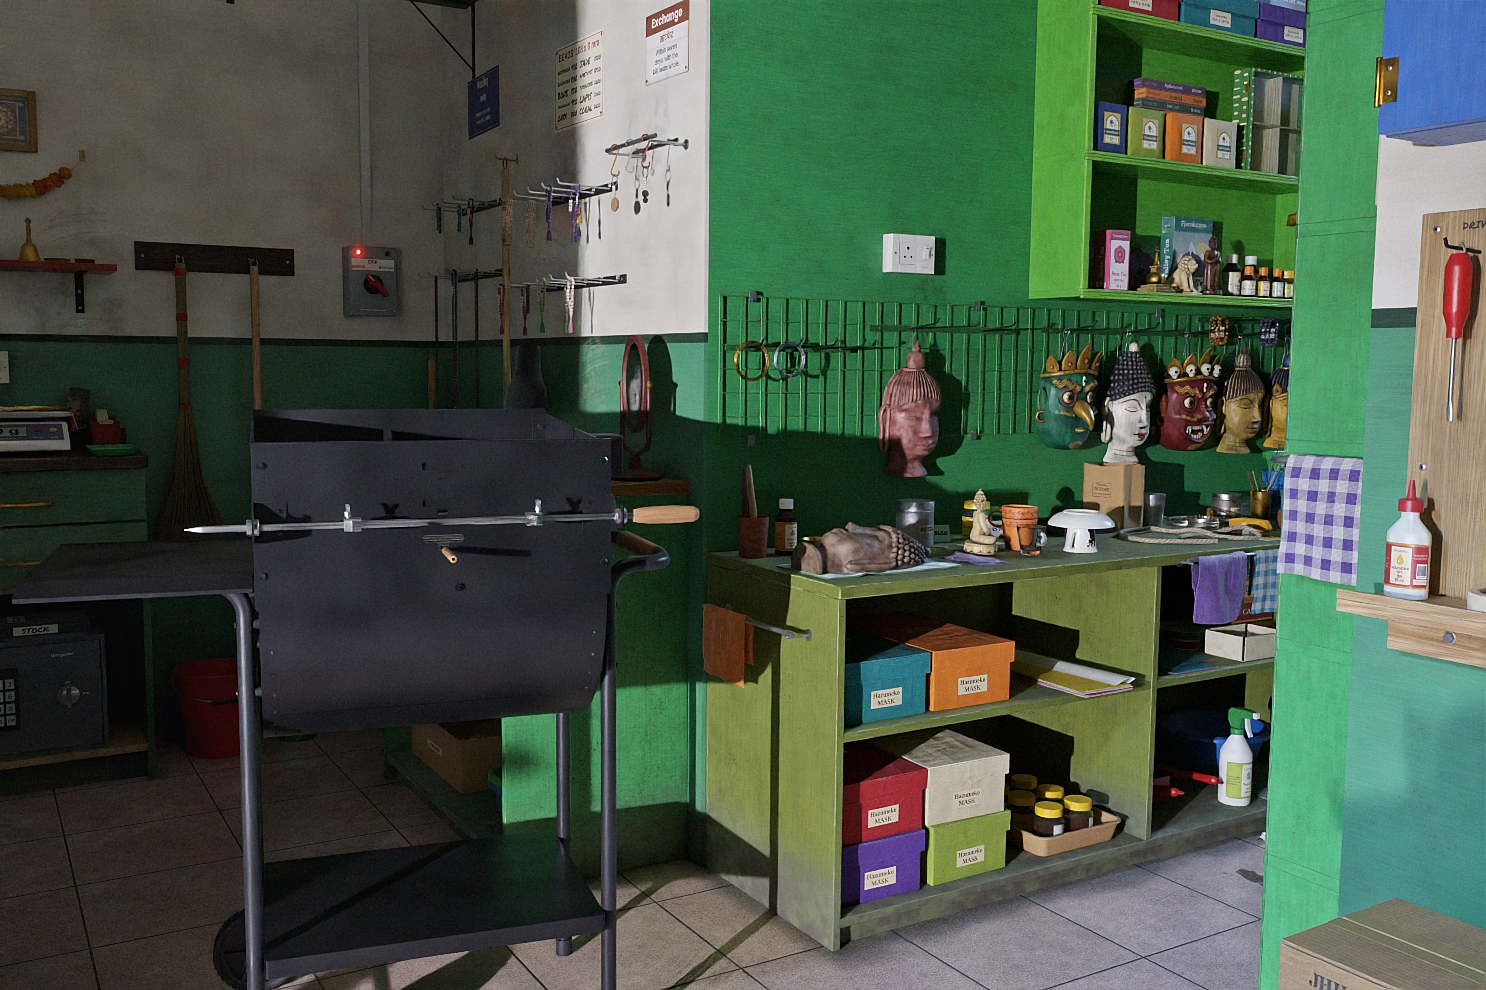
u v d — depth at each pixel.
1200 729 3.551
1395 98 1.298
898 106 2.958
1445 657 1.367
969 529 3.027
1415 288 1.410
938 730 2.860
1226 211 3.548
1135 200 3.365
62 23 3.567
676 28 2.790
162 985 2.301
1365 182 1.721
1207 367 3.405
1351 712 1.497
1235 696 3.566
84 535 3.278
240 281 3.863
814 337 2.896
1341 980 1.248
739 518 2.719
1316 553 1.735
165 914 2.596
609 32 3.075
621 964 2.397
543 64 3.420
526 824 2.706
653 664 2.828
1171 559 2.839
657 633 2.826
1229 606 2.884
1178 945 2.496
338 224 3.994
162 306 3.760
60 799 3.268
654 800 2.860
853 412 2.970
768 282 2.822
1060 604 3.075
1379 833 1.474
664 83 2.852
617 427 3.131
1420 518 1.403
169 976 2.334
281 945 1.947
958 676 2.609
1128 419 3.317
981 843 2.682
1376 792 1.475
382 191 4.054
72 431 3.487
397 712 1.971
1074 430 3.212
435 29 3.795
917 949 2.469
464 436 2.356
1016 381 3.217
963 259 3.096
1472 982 1.212
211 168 3.795
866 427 2.993
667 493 2.800
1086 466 3.293
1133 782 2.905
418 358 4.160
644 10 2.918
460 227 3.859
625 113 3.022
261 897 1.907
